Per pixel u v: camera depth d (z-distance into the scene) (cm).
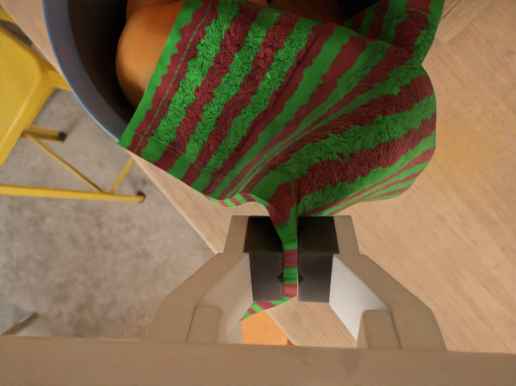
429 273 30.4
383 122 11.6
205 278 8.4
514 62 28.3
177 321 7.4
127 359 6.0
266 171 10.1
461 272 30.0
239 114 14.9
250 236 9.6
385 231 30.6
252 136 14.4
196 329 7.2
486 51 28.5
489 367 5.6
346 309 9.1
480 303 30.0
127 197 116.3
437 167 29.6
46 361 6.0
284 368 5.7
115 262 132.2
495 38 28.3
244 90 14.9
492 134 28.8
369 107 11.8
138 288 131.8
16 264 137.9
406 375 5.5
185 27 14.1
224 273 8.5
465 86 28.9
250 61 14.6
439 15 14.0
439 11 13.9
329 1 21.9
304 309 32.1
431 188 29.8
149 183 128.0
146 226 129.5
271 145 13.5
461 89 28.9
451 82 29.0
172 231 128.3
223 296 8.7
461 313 30.3
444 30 27.2
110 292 133.4
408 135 12.3
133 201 123.4
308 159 10.1
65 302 136.3
